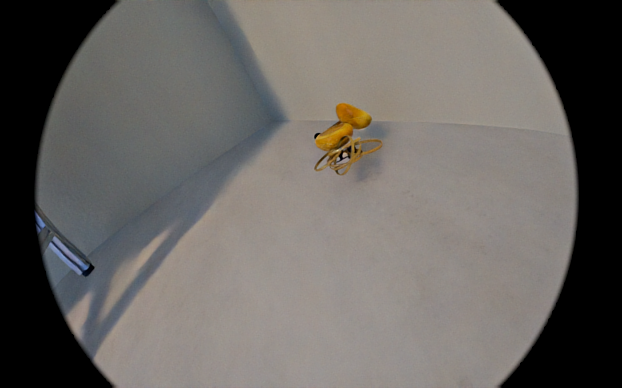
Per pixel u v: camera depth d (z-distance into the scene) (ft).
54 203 2.529
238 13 2.563
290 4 1.893
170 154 3.197
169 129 3.107
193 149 3.345
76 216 2.725
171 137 3.147
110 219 2.974
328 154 1.331
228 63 3.274
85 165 2.660
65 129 2.423
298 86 2.658
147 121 2.935
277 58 2.603
